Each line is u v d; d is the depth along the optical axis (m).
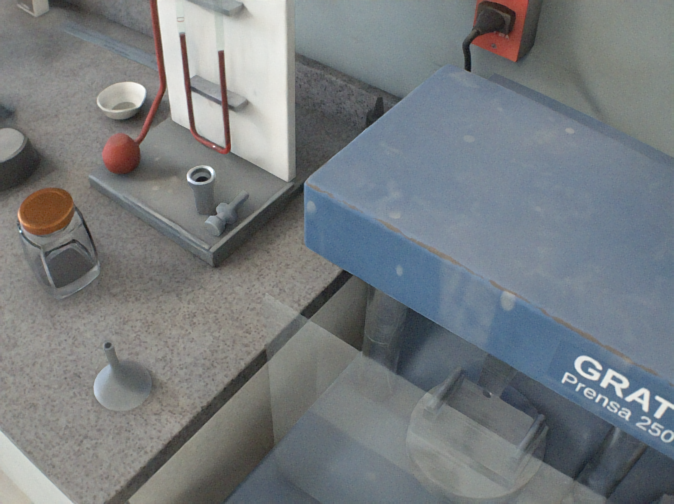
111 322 0.763
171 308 0.778
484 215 0.498
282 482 0.752
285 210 0.881
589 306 0.447
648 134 0.729
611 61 0.708
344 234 0.524
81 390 0.704
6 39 1.153
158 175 0.889
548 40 0.742
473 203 0.506
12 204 0.880
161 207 0.852
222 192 0.871
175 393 0.707
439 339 0.882
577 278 0.462
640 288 0.457
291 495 0.742
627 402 0.440
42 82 1.061
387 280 0.525
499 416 0.752
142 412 0.691
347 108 0.966
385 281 0.527
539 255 0.475
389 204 0.503
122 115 0.972
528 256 0.474
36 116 1.002
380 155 0.537
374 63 0.919
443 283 0.488
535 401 0.824
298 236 0.853
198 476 0.763
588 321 0.439
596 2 0.678
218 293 0.794
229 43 0.795
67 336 0.748
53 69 1.085
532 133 0.562
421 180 0.520
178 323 0.765
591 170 0.535
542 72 0.772
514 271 0.465
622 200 0.514
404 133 0.556
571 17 0.707
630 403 0.439
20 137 0.899
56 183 0.906
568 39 0.725
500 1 0.700
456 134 0.557
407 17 0.842
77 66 1.089
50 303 0.776
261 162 0.891
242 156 0.909
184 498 0.760
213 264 0.813
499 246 0.479
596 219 0.499
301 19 0.949
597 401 0.458
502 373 0.623
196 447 0.726
